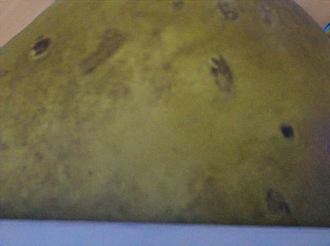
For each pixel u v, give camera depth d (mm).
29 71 119
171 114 111
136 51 116
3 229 75
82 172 109
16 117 115
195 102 112
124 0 122
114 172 108
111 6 122
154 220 106
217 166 109
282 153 112
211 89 113
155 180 108
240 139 111
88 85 114
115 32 119
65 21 123
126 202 107
